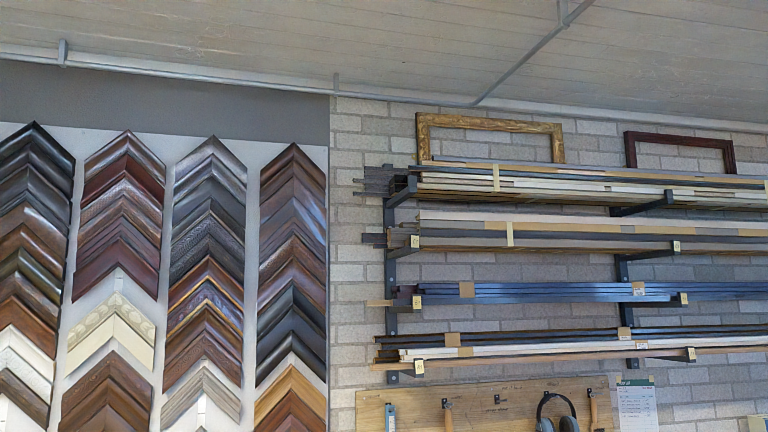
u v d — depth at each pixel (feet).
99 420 5.017
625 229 6.198
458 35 5.366
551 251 6.369
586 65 6.129
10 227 5.086
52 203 5.237
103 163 5.434
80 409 4.950
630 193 6.334
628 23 5.253
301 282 5.771
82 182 5.403
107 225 5.332
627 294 6.437
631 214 7.427
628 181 6.343
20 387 4.860
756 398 7.444
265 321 5.604
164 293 5.430
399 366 5.101
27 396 4.857
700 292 6.763
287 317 5.668
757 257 7.943
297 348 5.617
